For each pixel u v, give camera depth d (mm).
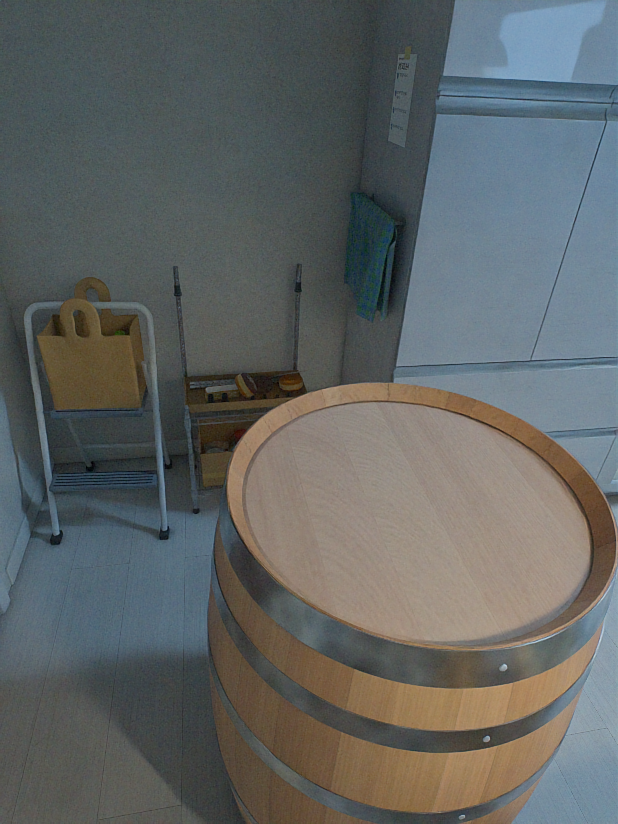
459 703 612
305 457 896
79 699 1442
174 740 1367
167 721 1405
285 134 1719
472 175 1323
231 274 1944
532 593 682
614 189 1409
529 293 1540
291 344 2147
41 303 1663
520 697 629
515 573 708
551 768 1353
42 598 1701
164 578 1788
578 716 1467
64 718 1399
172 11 1496
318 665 639
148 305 1954
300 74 1635
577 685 697
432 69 1234
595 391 1798
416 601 664
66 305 1574
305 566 702
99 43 1507
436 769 665
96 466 2254
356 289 1712
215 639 843
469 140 1275
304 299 2048
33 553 1851
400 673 597
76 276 1852
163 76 1576
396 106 1465
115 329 1806
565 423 1857
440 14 1179
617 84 1264
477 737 639
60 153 1639
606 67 1238
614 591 1831
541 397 1770
